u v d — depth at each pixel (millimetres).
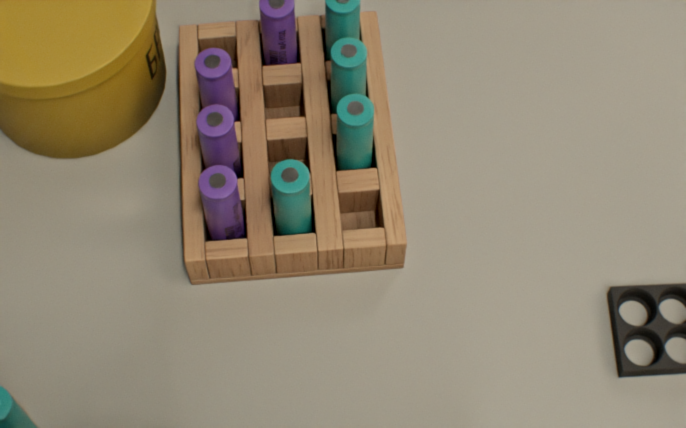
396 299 584
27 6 573
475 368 567
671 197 611
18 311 581
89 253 596
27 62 557
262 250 564
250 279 587
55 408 557
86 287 587
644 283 588
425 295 585
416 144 626
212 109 554
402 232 568
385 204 575
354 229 596
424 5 669
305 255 567
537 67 649
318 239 566
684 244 598
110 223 604
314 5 669
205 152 565
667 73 648
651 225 603
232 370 567
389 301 584
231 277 583
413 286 587
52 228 602
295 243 565
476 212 607
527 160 621
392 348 572
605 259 594
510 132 630
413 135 629
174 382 564
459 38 658
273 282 588
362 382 564
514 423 554
